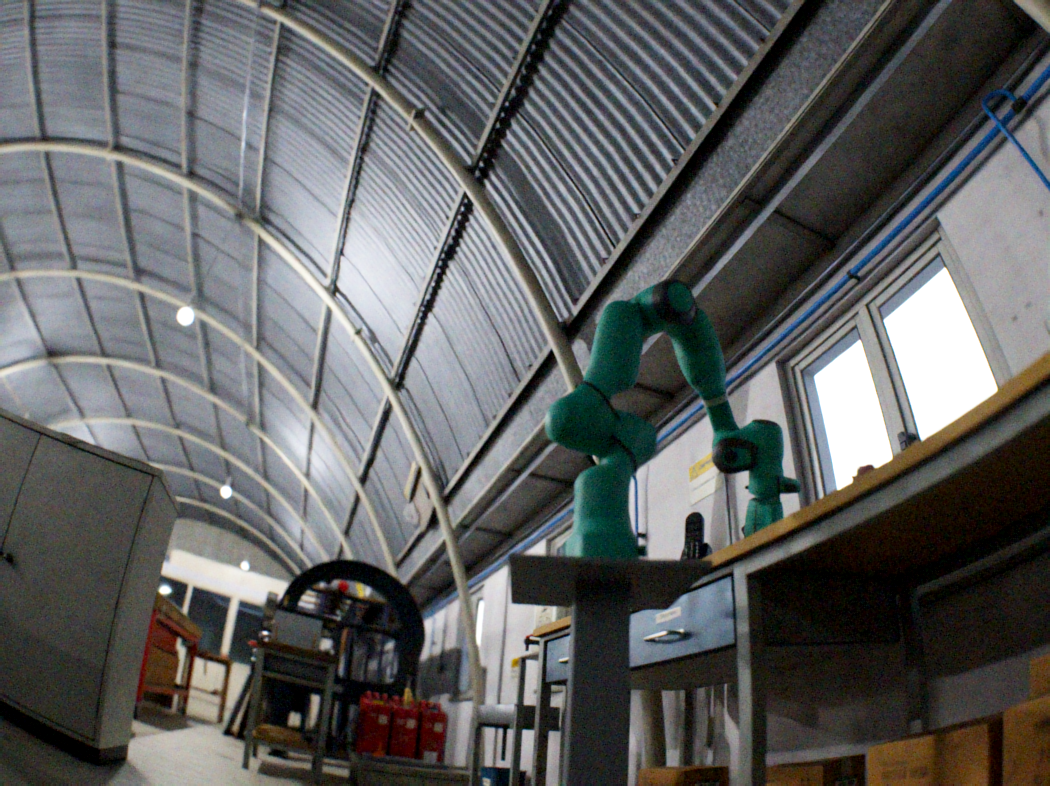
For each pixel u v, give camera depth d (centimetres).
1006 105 130.9
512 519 460.2
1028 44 118.9
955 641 115.7
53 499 163.5
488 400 402.4
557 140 282.7
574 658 93.8
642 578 98.7
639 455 121.5
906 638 121.2
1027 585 100.9
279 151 483.0
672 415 294.2
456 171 330.9
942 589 124.2
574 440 119.3
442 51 322.0
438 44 321.6
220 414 994.8
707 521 243.9
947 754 69.7
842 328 203.1
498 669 430.1
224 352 812.4
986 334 138.9
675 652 123.9
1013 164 128.7
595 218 272.8
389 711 329.5
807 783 105.7
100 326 798.0
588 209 277.4
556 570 96.3
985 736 64.0
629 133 244.2
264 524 1423.2
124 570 165.5
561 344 288.0
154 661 335.7
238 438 1045.7
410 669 425.4
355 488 739.6
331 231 506.2
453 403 453.0
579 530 105.1
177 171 551.6
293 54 402.4
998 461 76.7
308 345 664.3
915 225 168.6
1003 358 130.3
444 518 471.6
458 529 488.8
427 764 300.3
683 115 215.3
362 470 686.1
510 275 345.3
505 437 380.4
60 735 122.0
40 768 86.8
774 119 177.2
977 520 99.0
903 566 123.5
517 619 423.3
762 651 101.5
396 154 398.8
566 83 266.9
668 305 126.7
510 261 312.0
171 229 629.6
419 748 322.8
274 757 329.3
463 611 437.4
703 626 117.9
